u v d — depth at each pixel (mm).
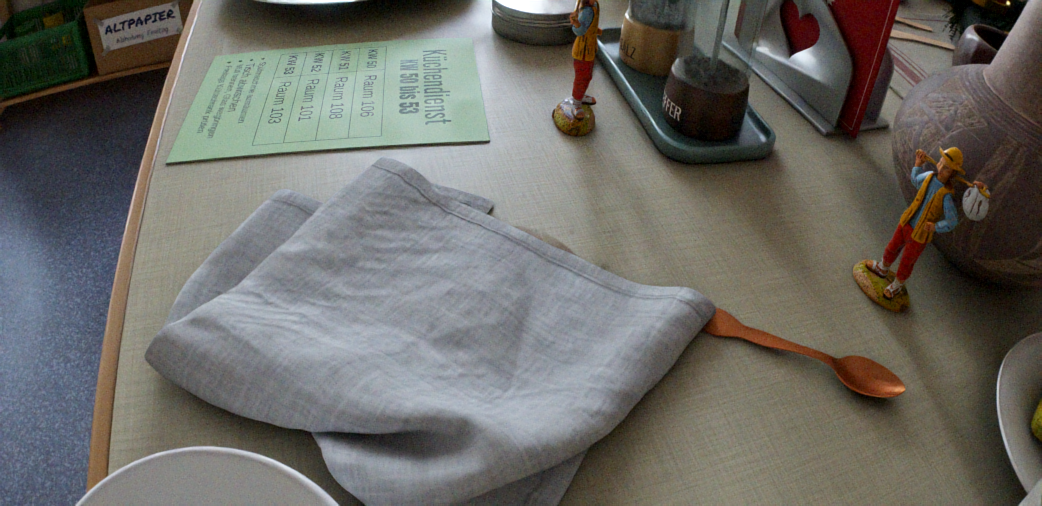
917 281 355
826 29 445
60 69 1746
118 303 315
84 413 1074
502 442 237
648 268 353
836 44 439
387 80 477
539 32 520
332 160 408
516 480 260
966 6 620
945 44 628
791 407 291
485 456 234
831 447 275
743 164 426
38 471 969
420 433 256
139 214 366
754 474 266
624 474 266
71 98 1886
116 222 1456
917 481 260
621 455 272
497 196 389
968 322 332
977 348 318
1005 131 286
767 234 377
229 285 321
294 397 256
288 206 362
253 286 310
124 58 1798
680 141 431
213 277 318
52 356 1157
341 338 288
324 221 346
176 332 270
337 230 343
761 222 385
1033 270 287
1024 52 278
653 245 366
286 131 427
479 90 471
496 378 291
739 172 419
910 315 335
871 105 476
